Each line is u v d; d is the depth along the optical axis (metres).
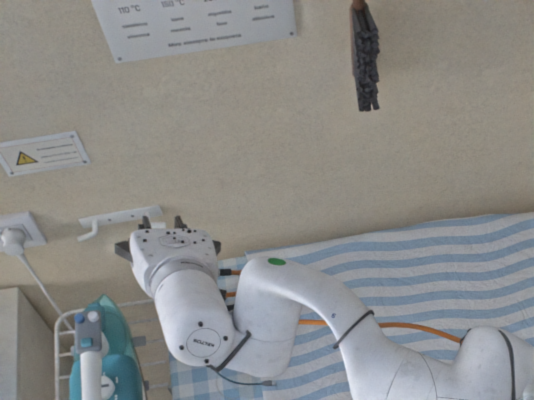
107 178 1.399
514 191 1.656
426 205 1.639
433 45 1.291
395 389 0.900
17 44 1.142
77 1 1.104
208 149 1.387
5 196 1.388
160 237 1.067
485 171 1.584
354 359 0.906
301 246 1.577
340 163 1.482
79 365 1.394
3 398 1.474
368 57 1.184
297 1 1.172
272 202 1.538
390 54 1.289
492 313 1.515
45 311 1.691
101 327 1.398
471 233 1.592
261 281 0.916
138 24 1.149
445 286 1.542
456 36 1.284
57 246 1.524
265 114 1.345
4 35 1.126
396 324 1.015
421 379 0.898
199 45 1.200
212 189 1.474
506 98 1.424
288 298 0.926
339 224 1.636
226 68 1.249
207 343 0.921
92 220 1.476
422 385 0.896
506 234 1.595
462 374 0.904
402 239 1.584
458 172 1.570
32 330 1.620
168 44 1.187
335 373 1.460
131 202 1.462
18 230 1.445
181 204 1.492
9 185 1.368
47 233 1.488
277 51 1.241
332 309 0.904
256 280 0.919
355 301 0.929
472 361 0.908
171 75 1.240
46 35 1.139
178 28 1.168
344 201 1.577
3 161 1.316
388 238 1.584
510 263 1.565
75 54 1.175
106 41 1.166
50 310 1.691
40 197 1.406
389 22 1.236
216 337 0.921
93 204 1.447
